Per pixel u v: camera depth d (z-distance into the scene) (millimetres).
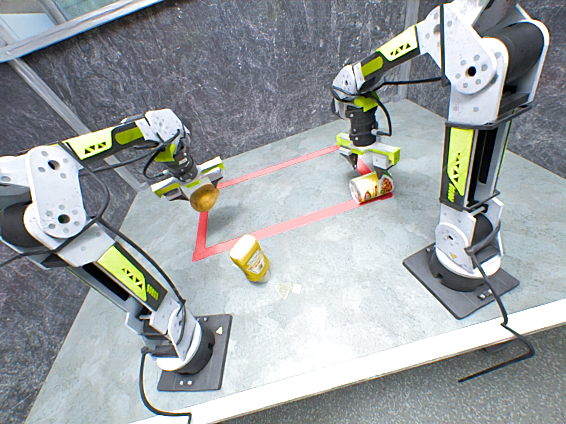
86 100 825
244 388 423
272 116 994
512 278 417
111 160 965
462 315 398
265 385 420
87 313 653
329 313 475
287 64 866
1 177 212
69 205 260
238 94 907
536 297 400
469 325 398
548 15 479
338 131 987
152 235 828
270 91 922
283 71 880
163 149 442
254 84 893
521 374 897
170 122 449
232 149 1066
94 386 501
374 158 522
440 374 960
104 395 482
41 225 233
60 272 652
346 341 431
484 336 385
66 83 780
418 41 280
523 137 602
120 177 1017
